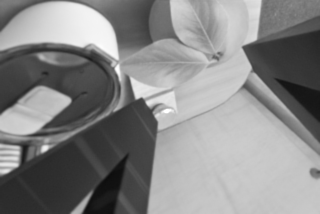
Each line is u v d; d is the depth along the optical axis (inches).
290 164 14.53
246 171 13.94
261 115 18.45
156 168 13.88
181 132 16.48
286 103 2.05
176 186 12.94
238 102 19.78
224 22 6.48
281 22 60.22
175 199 12.31
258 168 14.17
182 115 12.80
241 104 19.56
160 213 11.67
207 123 17.38
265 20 56.27
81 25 5.50
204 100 13.33
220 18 6.34
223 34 6.67
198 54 6.76
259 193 12.77
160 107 9.59
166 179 13.29
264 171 14.00
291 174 13.91
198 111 13.44
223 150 15.24
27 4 6.87
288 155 15.13
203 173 13.70
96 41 5.29
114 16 8.45
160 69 6.53
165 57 6.47
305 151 15.45
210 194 12.61
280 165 14.43
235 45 7.55
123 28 8.83
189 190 12.76
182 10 5.92
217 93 13.73
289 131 17.00
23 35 4.44
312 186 13.29
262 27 56.69
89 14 6.43
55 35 4.60
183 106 12.54
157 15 7.02
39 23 4.97
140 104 2.45
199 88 12.66
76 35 4.94
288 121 17.62
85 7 6.75
